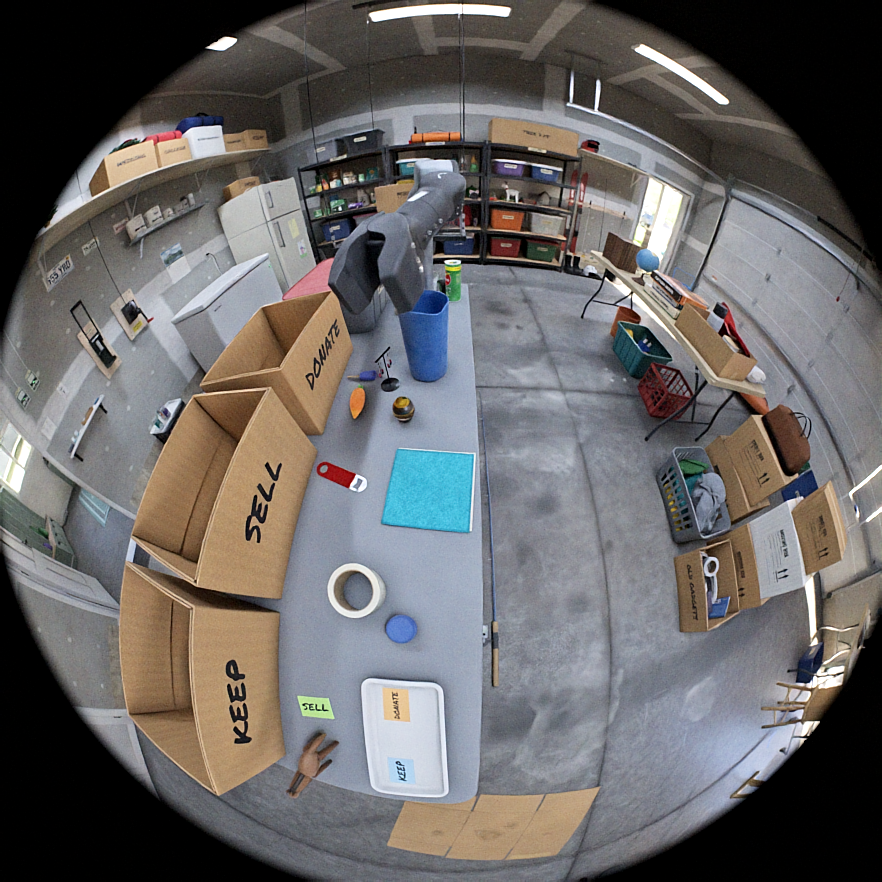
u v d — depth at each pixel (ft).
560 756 1.725
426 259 1.943
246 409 1.537
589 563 3.620
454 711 1.007
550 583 3.498
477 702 1.041
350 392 2.406
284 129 4.251
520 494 4.358
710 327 2.633
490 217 9.707
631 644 2.734
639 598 3.163
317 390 2.012
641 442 4.903
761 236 3.003
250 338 2.058
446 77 3.272
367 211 9.255
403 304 0.831
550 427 5.138
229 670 0.672
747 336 6.002
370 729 0.870
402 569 1.539
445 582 1.494
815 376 2.621
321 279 2.594
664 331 7.880
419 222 0.791
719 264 6.313
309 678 1.066
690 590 2.769
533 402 5.513
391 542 1.639
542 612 3.252
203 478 1.539
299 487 1.748
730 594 2.365
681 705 1.712
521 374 6.011
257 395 1.409
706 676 1.886
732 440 3.070
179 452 1.284
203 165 2.285
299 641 1.210
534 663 2.803
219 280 5.185
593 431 5.076
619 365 6.359
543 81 2.945
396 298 0.795
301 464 1.781
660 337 7.547
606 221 8.808
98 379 2.099
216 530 0.912
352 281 0.803
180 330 4.447
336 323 2.282
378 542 1.637
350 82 2.919
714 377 2.706
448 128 5.745
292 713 0.876
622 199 7.478
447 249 10.087
